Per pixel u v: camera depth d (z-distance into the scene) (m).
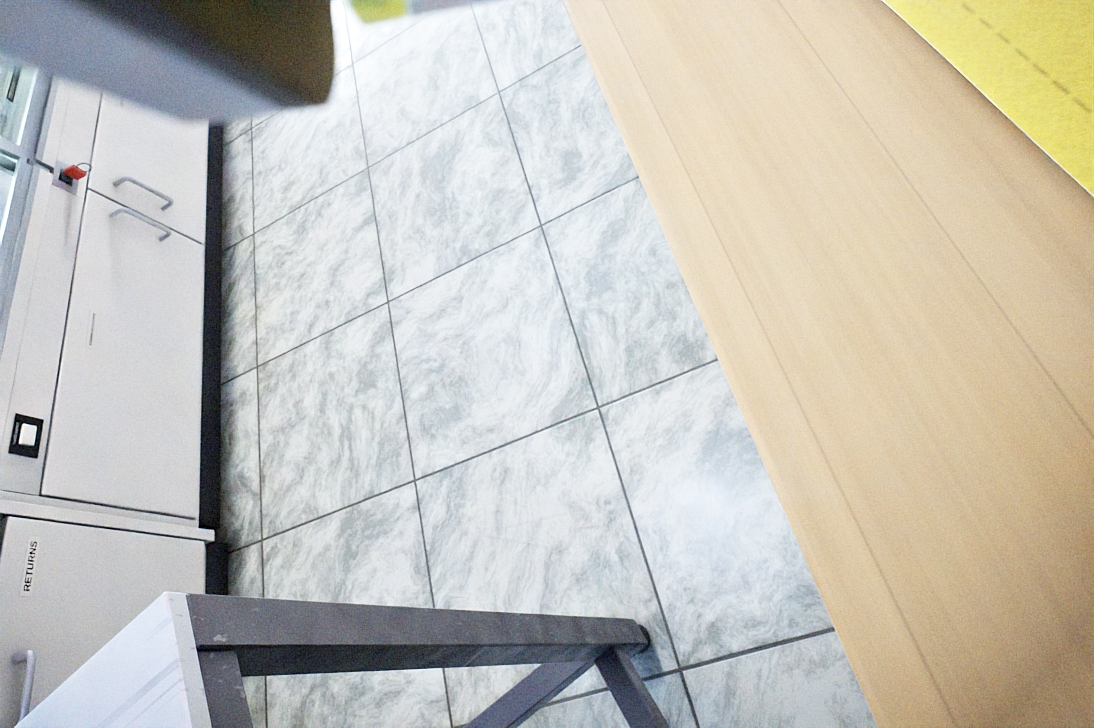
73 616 1.039
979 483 0.144
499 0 1.682
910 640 0.139
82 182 1.466
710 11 0.232
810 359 0.171
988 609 0.135
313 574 1.252
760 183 0.197
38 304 1.255
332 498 1.303
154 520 1.241
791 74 0.207
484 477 1.170
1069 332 0.148
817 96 0.200
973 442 0.148
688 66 0.227
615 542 1.023
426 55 1.729
